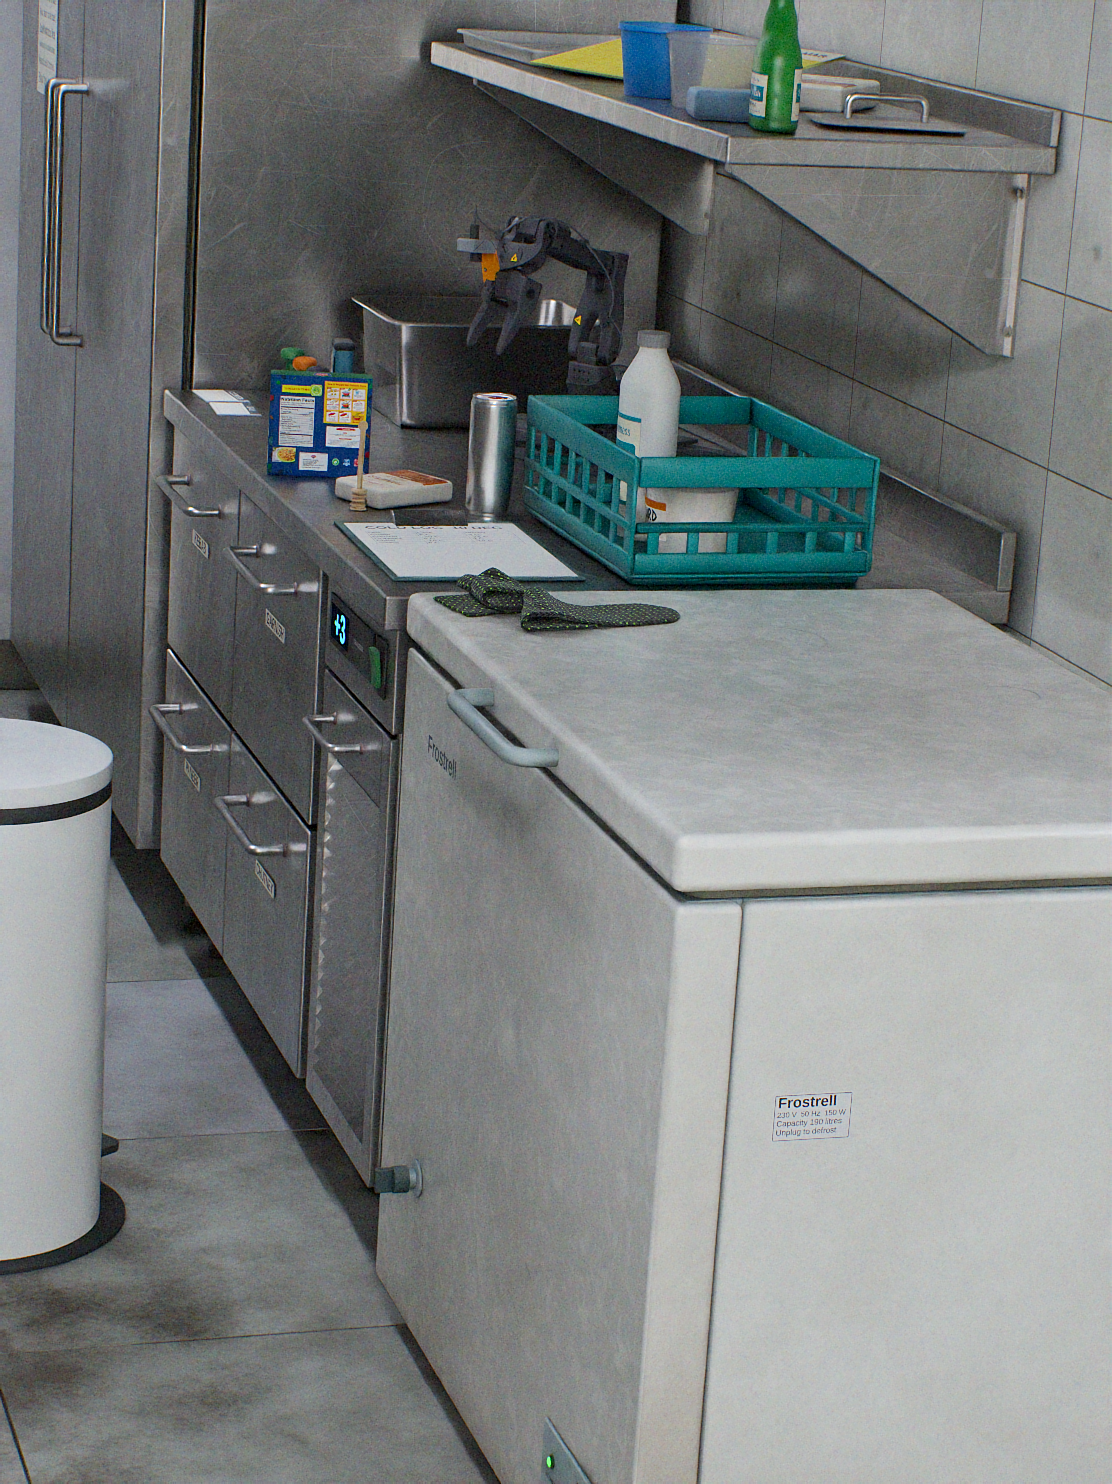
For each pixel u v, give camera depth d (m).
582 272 5.100
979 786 3.122
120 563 5.216
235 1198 4.274
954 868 2.990
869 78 4.362
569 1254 3.237
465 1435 3.693
